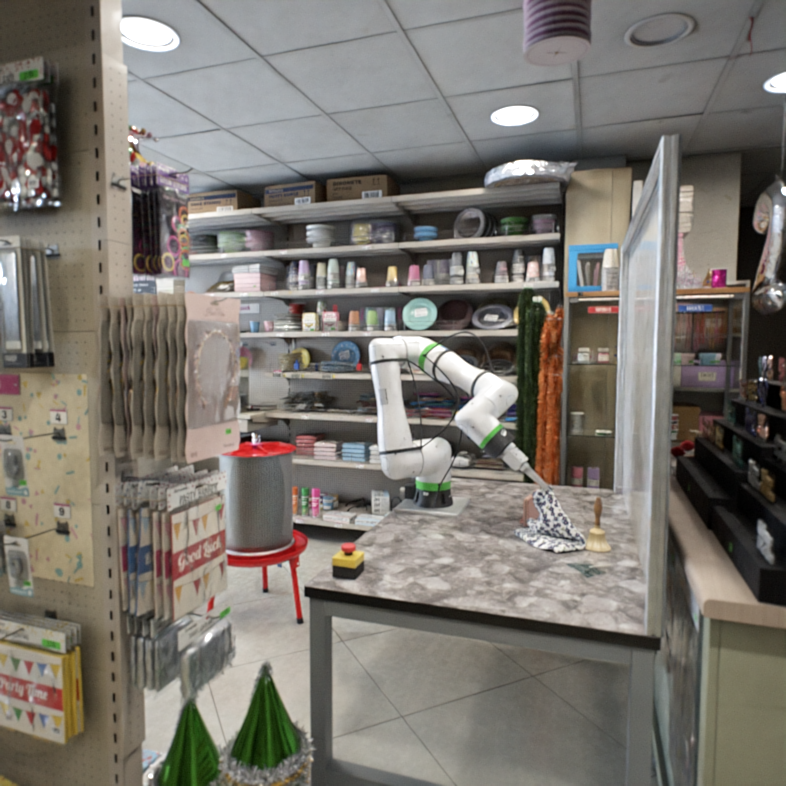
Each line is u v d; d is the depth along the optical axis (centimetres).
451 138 321.3
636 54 229.2
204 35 216.1
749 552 105.6
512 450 186.0
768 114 287.4
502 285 351.1
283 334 402.5
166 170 122.5
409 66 239.6
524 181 323.7
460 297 402.4
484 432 187.1
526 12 140.8
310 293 393.8
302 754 129.6
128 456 134.3
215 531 133.3
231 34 214.8
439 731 201.3
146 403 119.7
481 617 135.5
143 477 130.6
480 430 187.5
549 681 231.7
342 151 343.0
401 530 195.6
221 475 135.2
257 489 269.9
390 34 214.6
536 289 366.0
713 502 137.8
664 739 173.3
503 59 233.8
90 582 135.8
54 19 128.7
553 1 133.0
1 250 123.5
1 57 134.6
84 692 138.8
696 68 240.9
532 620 131.8
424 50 226.7
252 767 123.5
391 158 355.5
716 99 270.3
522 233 356.2
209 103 276.3
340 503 433.5
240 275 416.2
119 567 132.6
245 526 270.7
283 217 406.9
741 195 439.8
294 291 397.7
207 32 214.1
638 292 194.7
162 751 190.9
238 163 365.9
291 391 443.1
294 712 211.6
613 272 296.3
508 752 190.9
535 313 335.7
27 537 128.8
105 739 137.5
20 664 134.0
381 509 394.3
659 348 119.9
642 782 127.5
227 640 134.7
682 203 316.6
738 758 105.0
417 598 142.4
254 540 271.3
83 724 135.3
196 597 127.4
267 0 194.5
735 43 220.8
